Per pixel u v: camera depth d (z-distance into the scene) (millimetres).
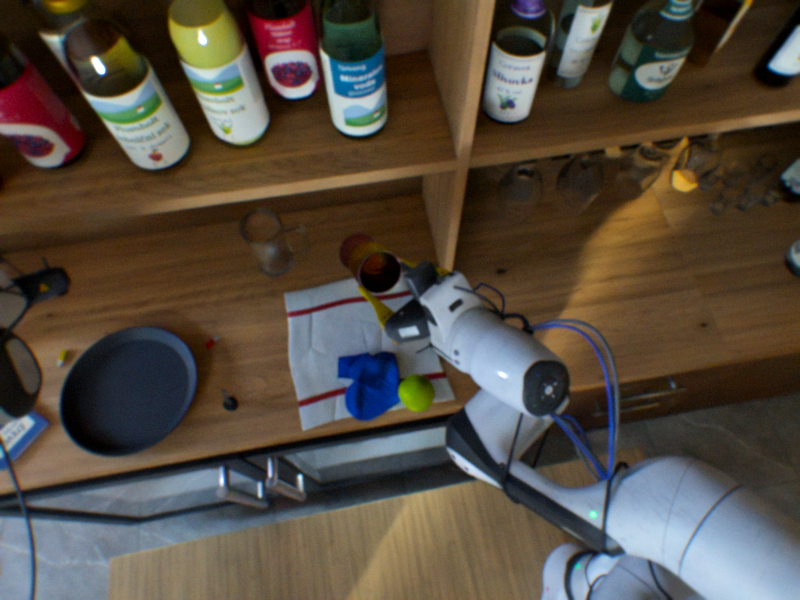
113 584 1076
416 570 1084
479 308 688
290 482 1436
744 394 1666
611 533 529
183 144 758
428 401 984
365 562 1091
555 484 588
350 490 1812
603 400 1340
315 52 775
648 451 1865
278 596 1065
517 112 784
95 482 1016
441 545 1104
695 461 527
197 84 687
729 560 454
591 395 1257
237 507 1790
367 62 677
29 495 1007
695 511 484
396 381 1040
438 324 671
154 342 1086
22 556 1729
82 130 775
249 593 1067
